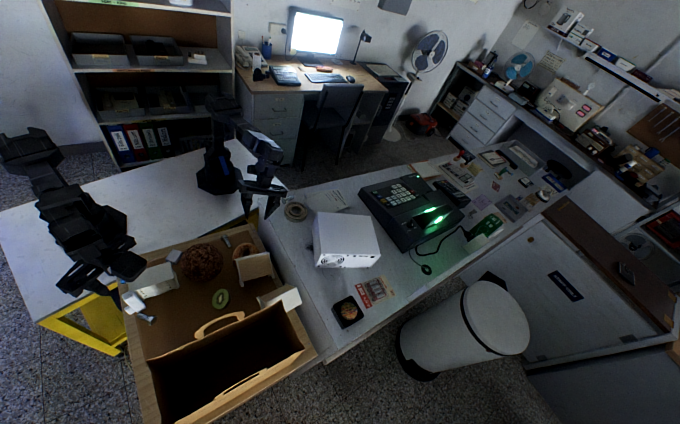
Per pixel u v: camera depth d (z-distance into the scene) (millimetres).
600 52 2446
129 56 1409
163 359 474
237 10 1654
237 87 1813
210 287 759
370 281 790
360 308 726
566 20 2565
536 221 1472
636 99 2437
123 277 463
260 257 774
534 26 2949
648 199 2124
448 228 1004
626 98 2495
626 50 2394
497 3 2796
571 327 1465
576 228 1415
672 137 2294
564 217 1451
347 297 736
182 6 1265
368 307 735
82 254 441
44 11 1014
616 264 1311
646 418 1213
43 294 725
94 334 949
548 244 1460
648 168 2397
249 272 756
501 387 1635
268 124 1861
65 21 1271
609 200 2380
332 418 1287
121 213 940
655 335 1157
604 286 1285
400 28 2420
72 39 1271
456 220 972
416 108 3606
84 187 969
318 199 921
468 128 3366
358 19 2136
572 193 2615
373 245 766
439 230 924
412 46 2674
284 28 1857
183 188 1098
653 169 2355
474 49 3236
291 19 1870
